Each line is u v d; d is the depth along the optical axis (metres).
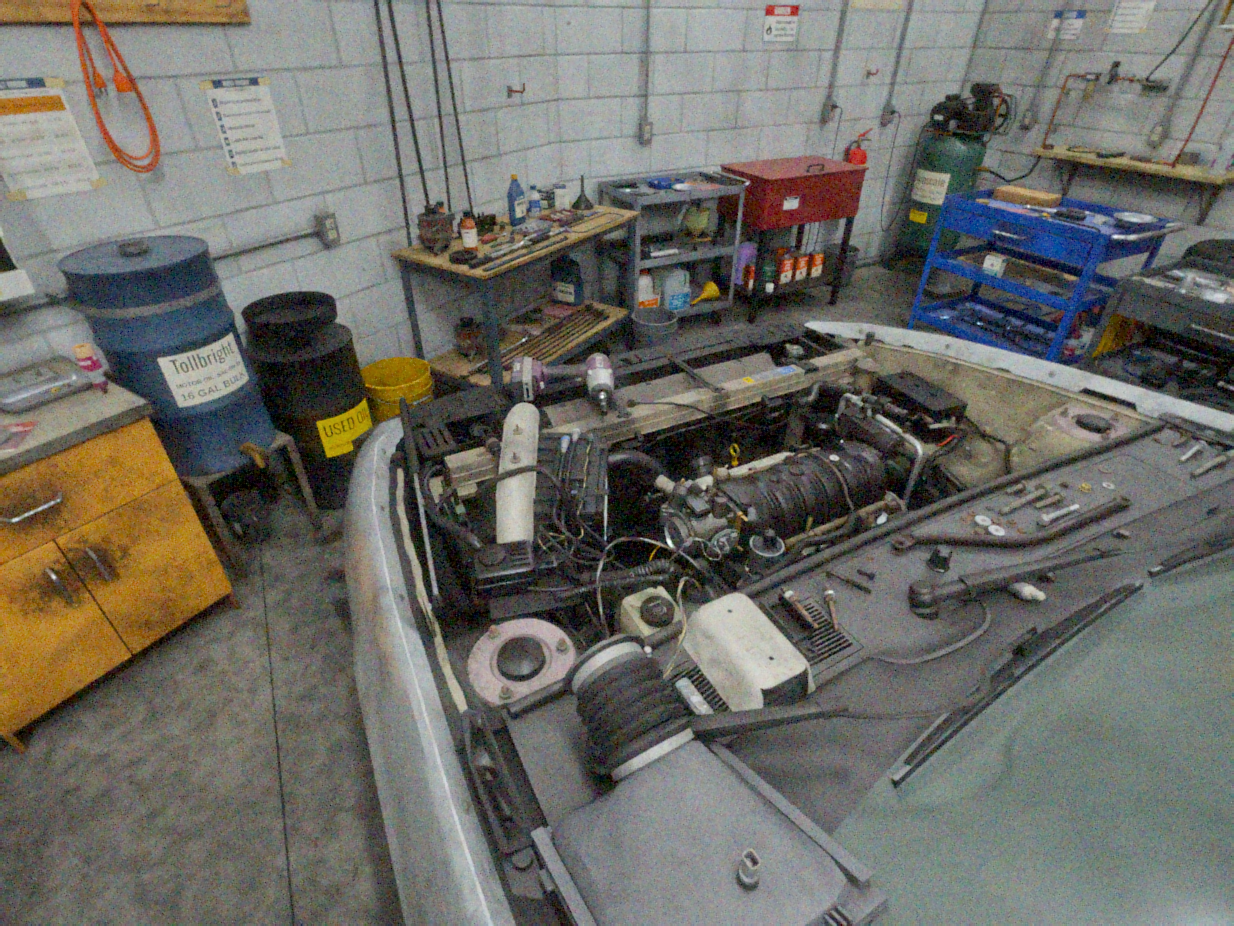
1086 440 1.405
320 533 2.425
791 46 3.827
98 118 1.720
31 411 1.612
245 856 1.488
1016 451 1.541
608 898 0.546
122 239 1.899
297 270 2.431
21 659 1.604
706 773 0.623
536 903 0.622
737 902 0.522
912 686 0.794
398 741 0.807
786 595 0.969
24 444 1.487
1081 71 3.950
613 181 3.707
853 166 3.916
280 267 2.372
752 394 1.828
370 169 2.559
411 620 0.966
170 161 1.972
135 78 1.837
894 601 0.977
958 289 4.596
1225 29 3.338
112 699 1.830
